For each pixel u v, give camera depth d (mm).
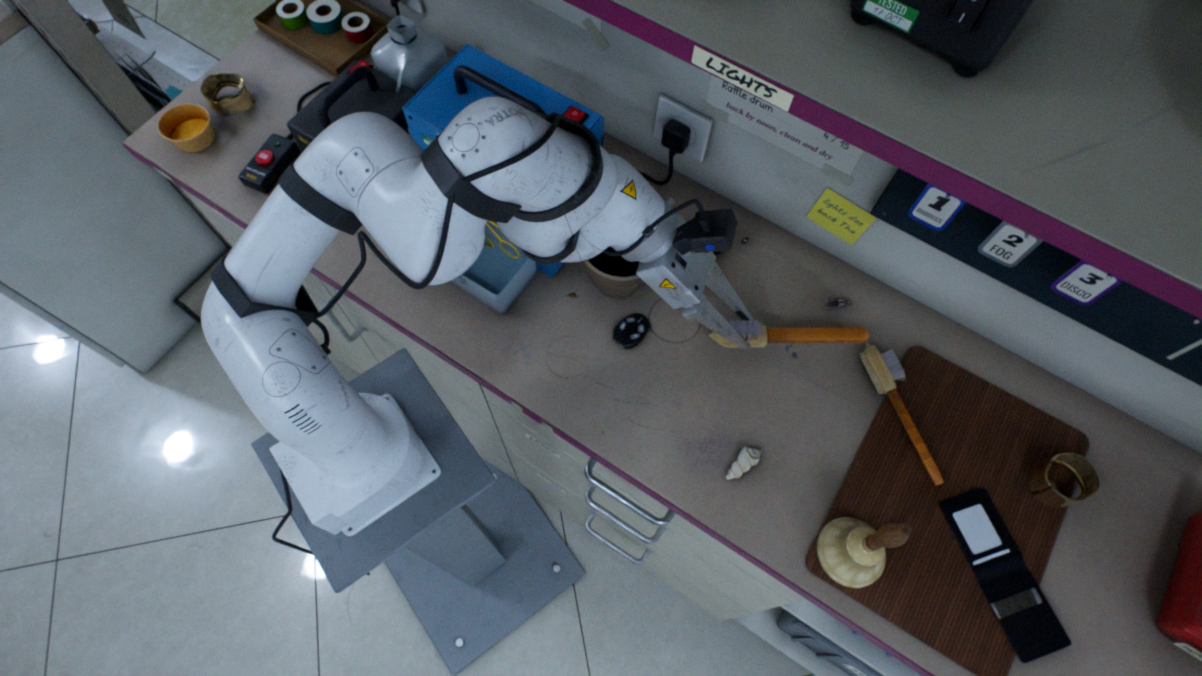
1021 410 937
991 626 827
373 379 907
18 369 1888
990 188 452
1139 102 483
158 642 1624
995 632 824
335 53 1172
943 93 483
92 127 1418
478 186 534
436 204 539
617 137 1109
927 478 897
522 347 964
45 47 1269
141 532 1722
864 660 1192
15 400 1852
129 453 1801
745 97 888
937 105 478
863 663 1309
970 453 912
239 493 1765
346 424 663
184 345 1925
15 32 1217
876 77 487
